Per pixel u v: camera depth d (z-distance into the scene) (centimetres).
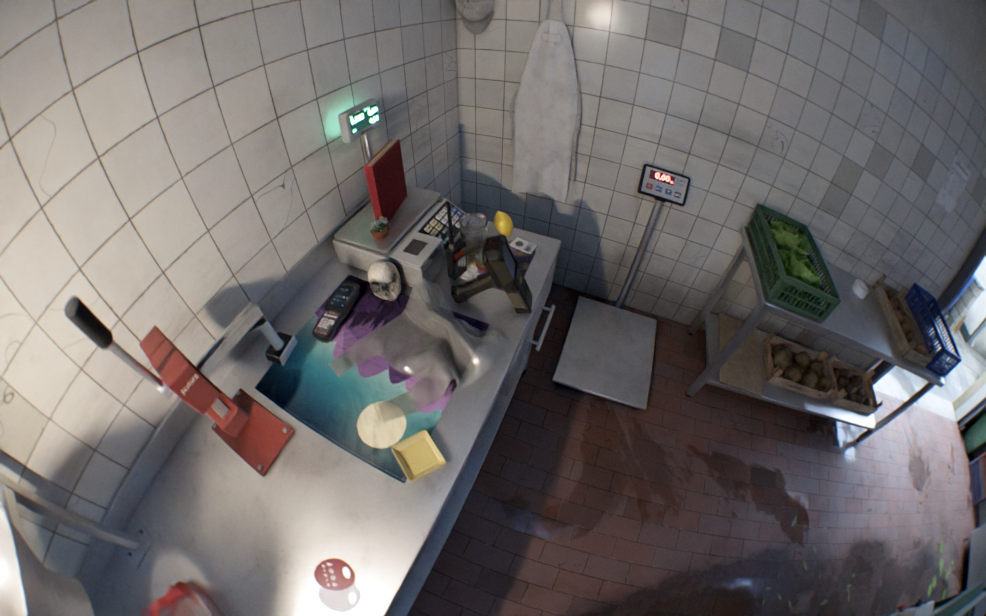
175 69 40.1
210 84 49.6
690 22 89.3
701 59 97.6
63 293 30.1
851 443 119.0
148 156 42.6
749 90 95.4
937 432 89.3
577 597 97.9
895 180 72.0
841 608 50.5
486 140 167.3
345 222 109.5
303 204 91.0
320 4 64.9
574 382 159.9
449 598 99.4
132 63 30.4
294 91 72.3
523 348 97.5
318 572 46.4
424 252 92.8
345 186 105.9
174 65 39.4
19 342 19.8
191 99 46.9
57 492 22.9
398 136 123.4
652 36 100.7
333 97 85.9
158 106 40.4
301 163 84.8
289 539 50.3
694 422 149.3
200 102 49.3
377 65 96.7
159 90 38.9
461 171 187.2
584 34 111.9
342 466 62.9
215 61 47.9
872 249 98.3
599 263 192.2
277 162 76.7
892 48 39.7
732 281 158.4
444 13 116.1
